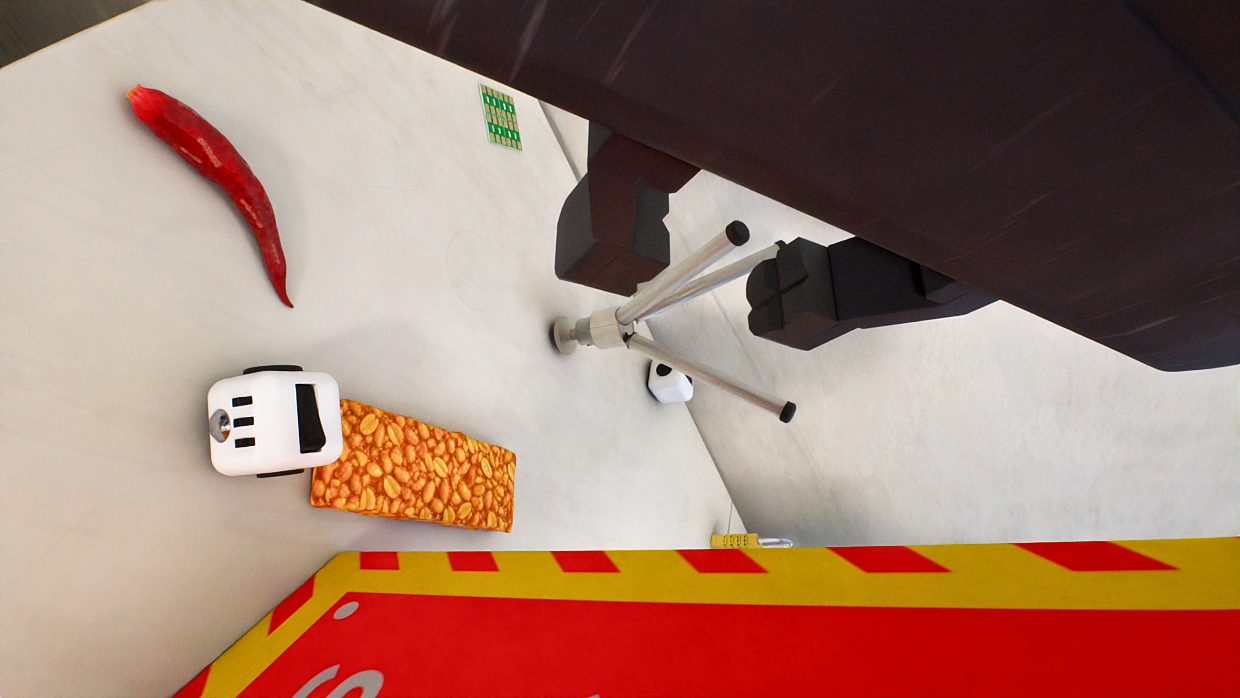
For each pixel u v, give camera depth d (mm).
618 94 64
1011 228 84
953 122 67
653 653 154
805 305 128
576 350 454
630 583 183
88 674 175
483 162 383
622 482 491
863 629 142
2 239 171
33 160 179
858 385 619
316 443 210
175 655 196
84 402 184
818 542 820
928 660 130
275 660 195
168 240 212
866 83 63
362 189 293
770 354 617
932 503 715
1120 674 114
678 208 530
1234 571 127
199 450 212
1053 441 611
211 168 220
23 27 549
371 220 296
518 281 400
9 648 160
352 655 187
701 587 172
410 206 321
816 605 154
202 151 216
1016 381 572
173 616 197
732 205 516
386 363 293
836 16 56
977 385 585
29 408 172
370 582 224
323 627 205
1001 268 93
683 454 616
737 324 601
